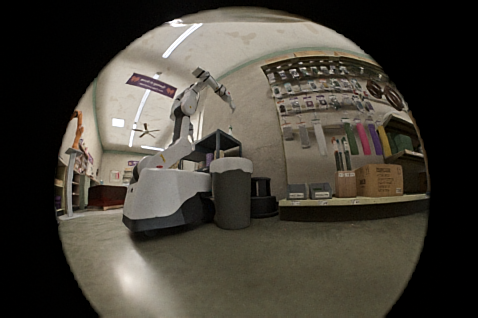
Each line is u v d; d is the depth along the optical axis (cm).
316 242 36.3
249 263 29.6
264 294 16.9
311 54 40.8
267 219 83.5
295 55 54.1
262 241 45.1
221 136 110.5
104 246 18.9
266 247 39.3
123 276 12.3
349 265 17.0
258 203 89.9
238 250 38.3
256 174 134.2
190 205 60.9
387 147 31.3
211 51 87.1
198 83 73.6
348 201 47.8
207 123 183.3
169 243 40.3
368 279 8.5
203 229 63.5
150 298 10.7
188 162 326.0
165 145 502.1
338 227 45.5
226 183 61.0
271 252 35.1
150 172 44.3
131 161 443.3
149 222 39.9
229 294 17.3
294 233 49.9
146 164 46.4
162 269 22.2
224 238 50.2
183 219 53.6
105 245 19.9
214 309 12.9
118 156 357.7
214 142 123.9
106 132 170.6
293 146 102.6
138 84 73.1
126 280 11.7
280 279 21.0
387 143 30.2
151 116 245.8
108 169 307.1
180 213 53.2
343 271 16.1
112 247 21.7
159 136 395.2
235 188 61.5
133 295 8.8
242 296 16.7
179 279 20.0
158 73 96.7
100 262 10.0
